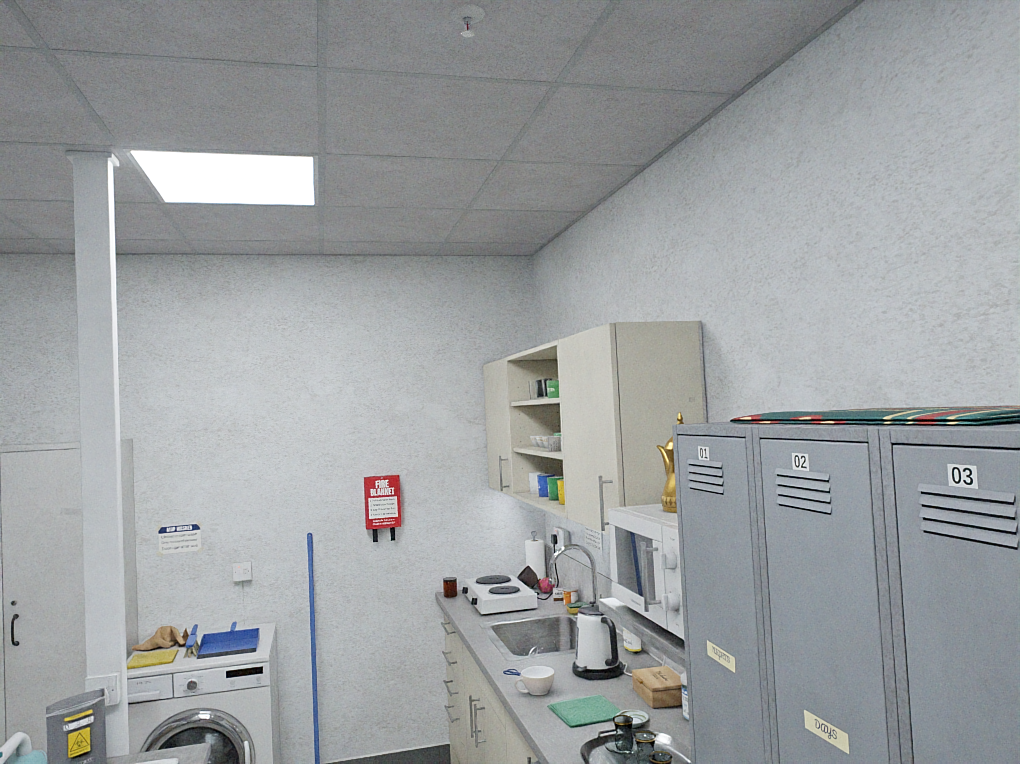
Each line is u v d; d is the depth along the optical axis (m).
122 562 2.264
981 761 0.852
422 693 3.849
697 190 2.325
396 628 3.833
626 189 2.848
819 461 1.109
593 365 2.391
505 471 3.589
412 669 3.842
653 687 2.278
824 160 1.746
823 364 1.777
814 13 1.650
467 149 2.398
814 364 1.809
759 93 1.987
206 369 3.669
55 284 3.523
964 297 1.384
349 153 2.383
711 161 2.238
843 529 1.064
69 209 2.838
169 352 3.631
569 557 3.640
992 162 1.317
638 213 2.752
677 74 1.924
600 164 2.606
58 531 3.071
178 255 3.663
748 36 1.740
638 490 2.244
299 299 3.795
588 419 2.454
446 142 2.327
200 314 3.675
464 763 3.449
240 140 2.228
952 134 1.396
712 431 1.409
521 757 2.403
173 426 3.619
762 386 2.025
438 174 2.635
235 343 3.708
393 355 3.899
